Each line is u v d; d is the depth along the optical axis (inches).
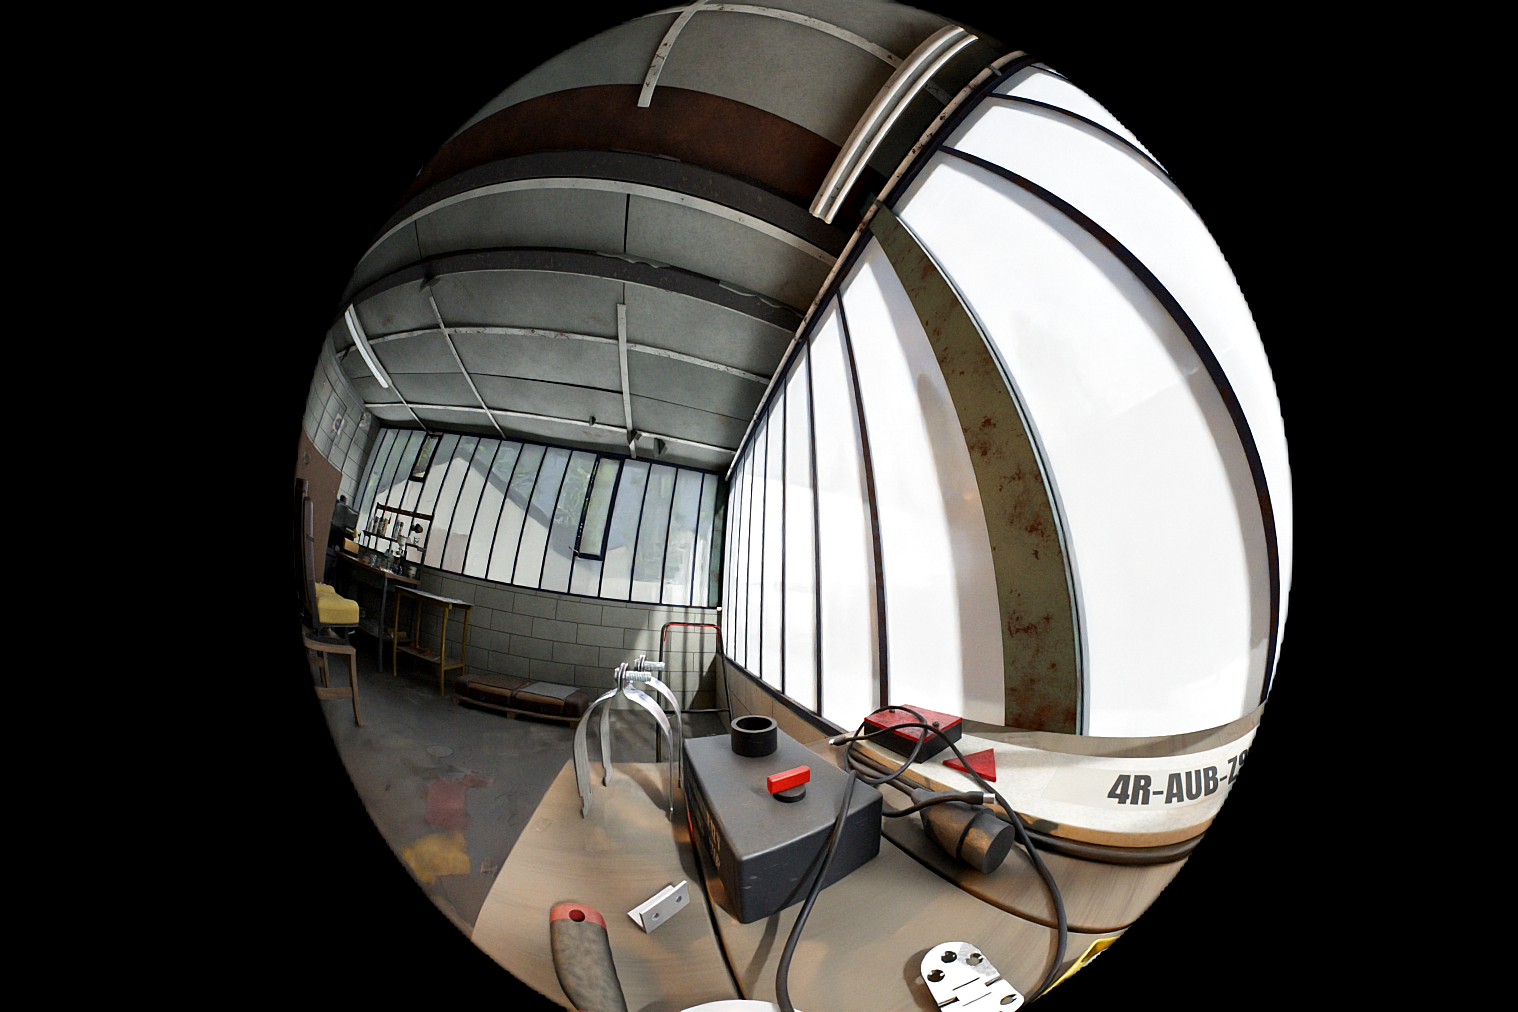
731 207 36.24
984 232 16.20
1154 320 5.51
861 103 16.67
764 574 64.62
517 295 37.89
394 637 31.71
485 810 16.64
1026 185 10.12
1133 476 8.60
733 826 4.69
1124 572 8.87
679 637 101.59
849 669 31.08
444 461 66.53
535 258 31.68
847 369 39.93
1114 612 9.09
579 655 81.63
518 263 30.61
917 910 3.02
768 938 2.67
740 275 49.44
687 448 110.62
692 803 7.10
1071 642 10.26
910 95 11.76
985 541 18.08
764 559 65.93
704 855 5.24
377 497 40.74
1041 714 10.72
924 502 24.29
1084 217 6.95
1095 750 6.15
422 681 38.03
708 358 71.00
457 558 64.92
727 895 3.87
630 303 51.54
